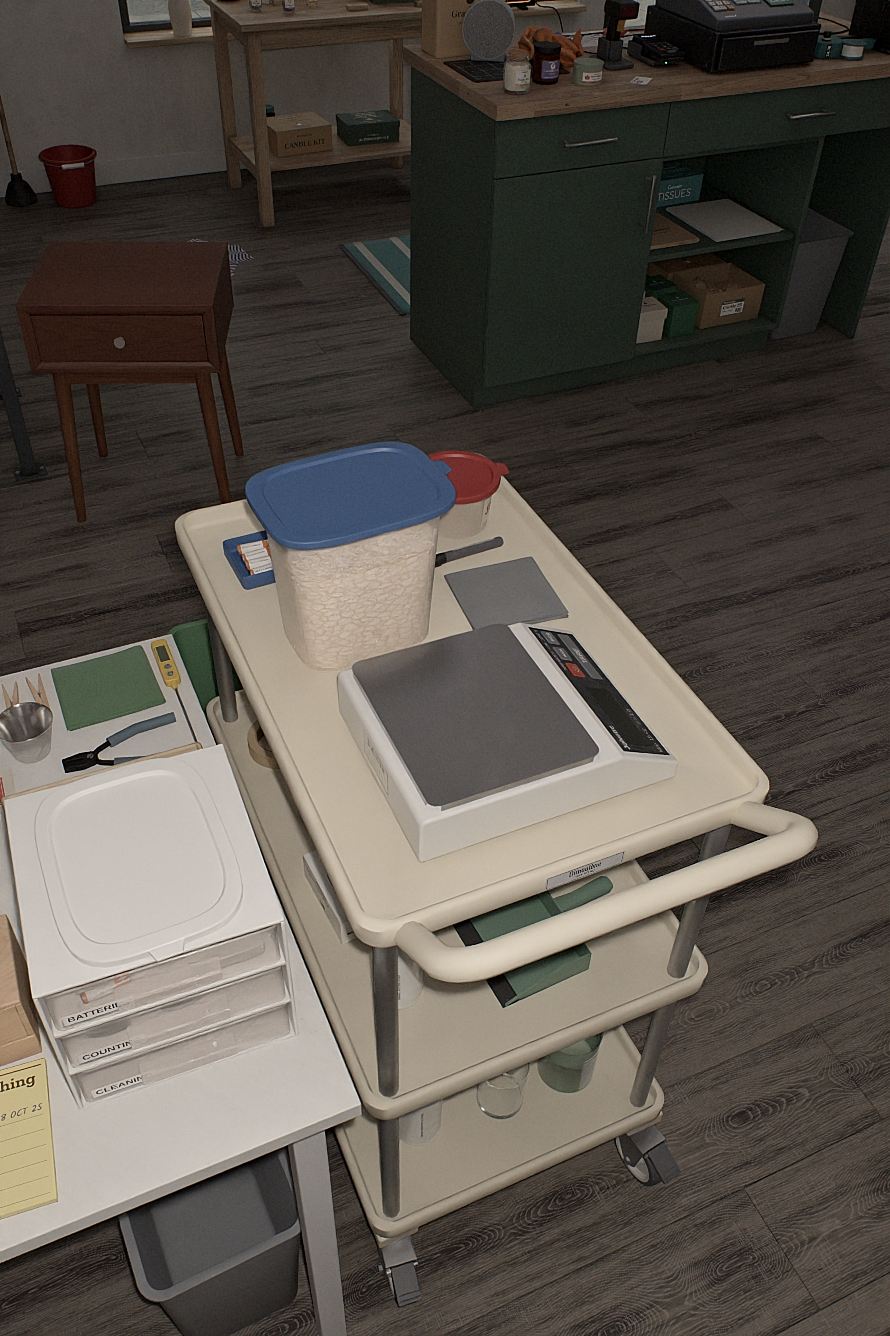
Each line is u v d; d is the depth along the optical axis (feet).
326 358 12.360
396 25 14.284
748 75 10.250
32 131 15.482
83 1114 3.398
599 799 3.769
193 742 4.578
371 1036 4.399
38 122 15.443
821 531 10.064
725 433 11.331
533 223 10.281
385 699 3.800
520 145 9.744
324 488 4.040
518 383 11.631
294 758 3.945
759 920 6.896
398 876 3.570
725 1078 6.113
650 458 10.936
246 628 4.470
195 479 10.471
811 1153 5.813
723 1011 6.420
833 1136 5.883
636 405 11.723
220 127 16.463
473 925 4.783
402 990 4.374
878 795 7.693
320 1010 3.679
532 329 11.021
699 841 7.353
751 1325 5.199
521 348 11.111
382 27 14.229
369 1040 4.386
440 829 3.498
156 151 16.309
